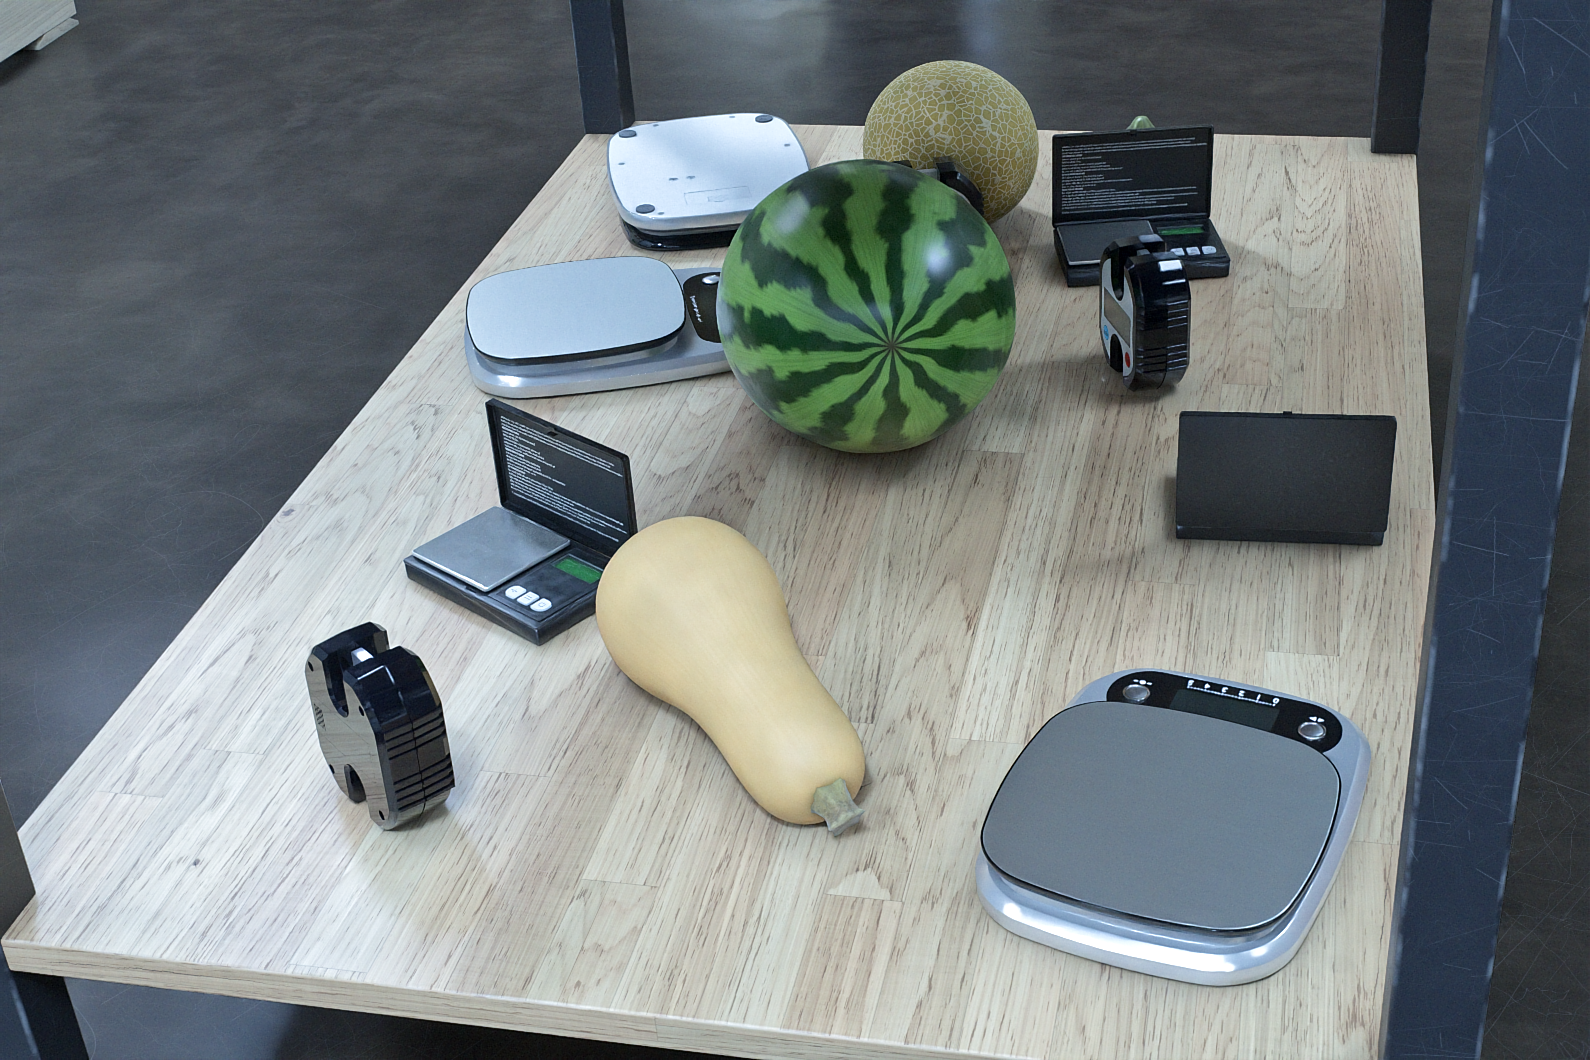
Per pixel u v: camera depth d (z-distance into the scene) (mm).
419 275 2261
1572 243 725
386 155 2566
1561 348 746
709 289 1673
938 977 1030
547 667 1274
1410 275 1659
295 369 2087
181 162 2587
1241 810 1071
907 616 1297
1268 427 1292
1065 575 1325
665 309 1608
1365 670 1222
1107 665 1241
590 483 1335
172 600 1740
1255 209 1784
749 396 1432
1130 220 1739
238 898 1111
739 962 1048
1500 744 836
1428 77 2581
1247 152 1890
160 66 2902
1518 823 1406
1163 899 1019
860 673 1249
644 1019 1023
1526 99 704
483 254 2298
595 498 1338
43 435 2000
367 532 1420
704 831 1135
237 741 1229
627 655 1193
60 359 2138
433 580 1343
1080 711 1149
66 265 2340
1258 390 1515
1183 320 1478
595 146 1997
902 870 1099
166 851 1147
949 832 1122
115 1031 1318
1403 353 1549
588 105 2011
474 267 2270
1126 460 1442
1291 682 1217
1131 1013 1002
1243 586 1303
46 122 2737
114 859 1144
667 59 2802
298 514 1446
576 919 1081
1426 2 1795
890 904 1077
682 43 2854
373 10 3059
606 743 1206
